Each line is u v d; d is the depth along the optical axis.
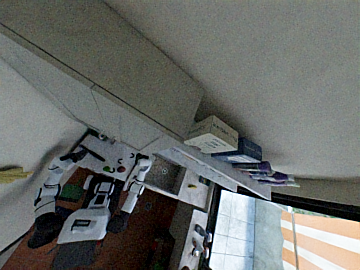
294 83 0.350
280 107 0.438
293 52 0.289
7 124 0.428
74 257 0.603
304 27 0.245
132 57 0.336
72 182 1.505
